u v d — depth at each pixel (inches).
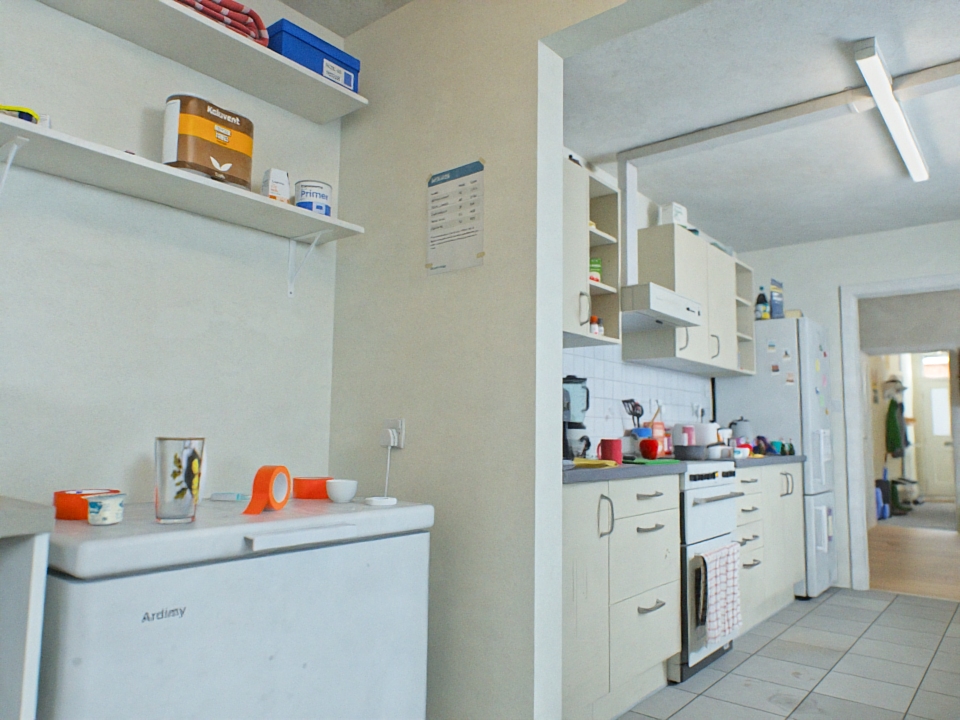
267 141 80.92
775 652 127.94
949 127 123.19
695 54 100.73
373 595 58.83
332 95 79.35
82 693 40.89
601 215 125.02
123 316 66.99
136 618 43.48
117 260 66.83
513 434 67.63
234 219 75.39
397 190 81.64
